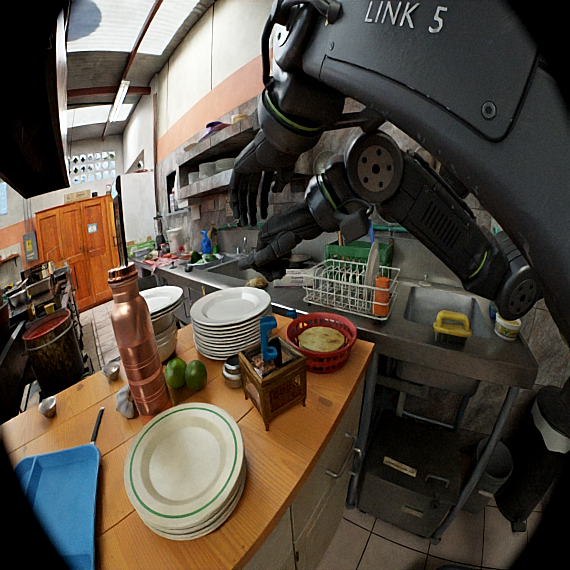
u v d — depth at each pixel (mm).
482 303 725
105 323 2975
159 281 1858
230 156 1740
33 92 501
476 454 709
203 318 551
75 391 389
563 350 529
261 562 246
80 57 1271
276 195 1534
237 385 468
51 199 2775
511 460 583
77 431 290
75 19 781
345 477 618
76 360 983
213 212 2038
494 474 680
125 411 345
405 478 719
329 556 716
